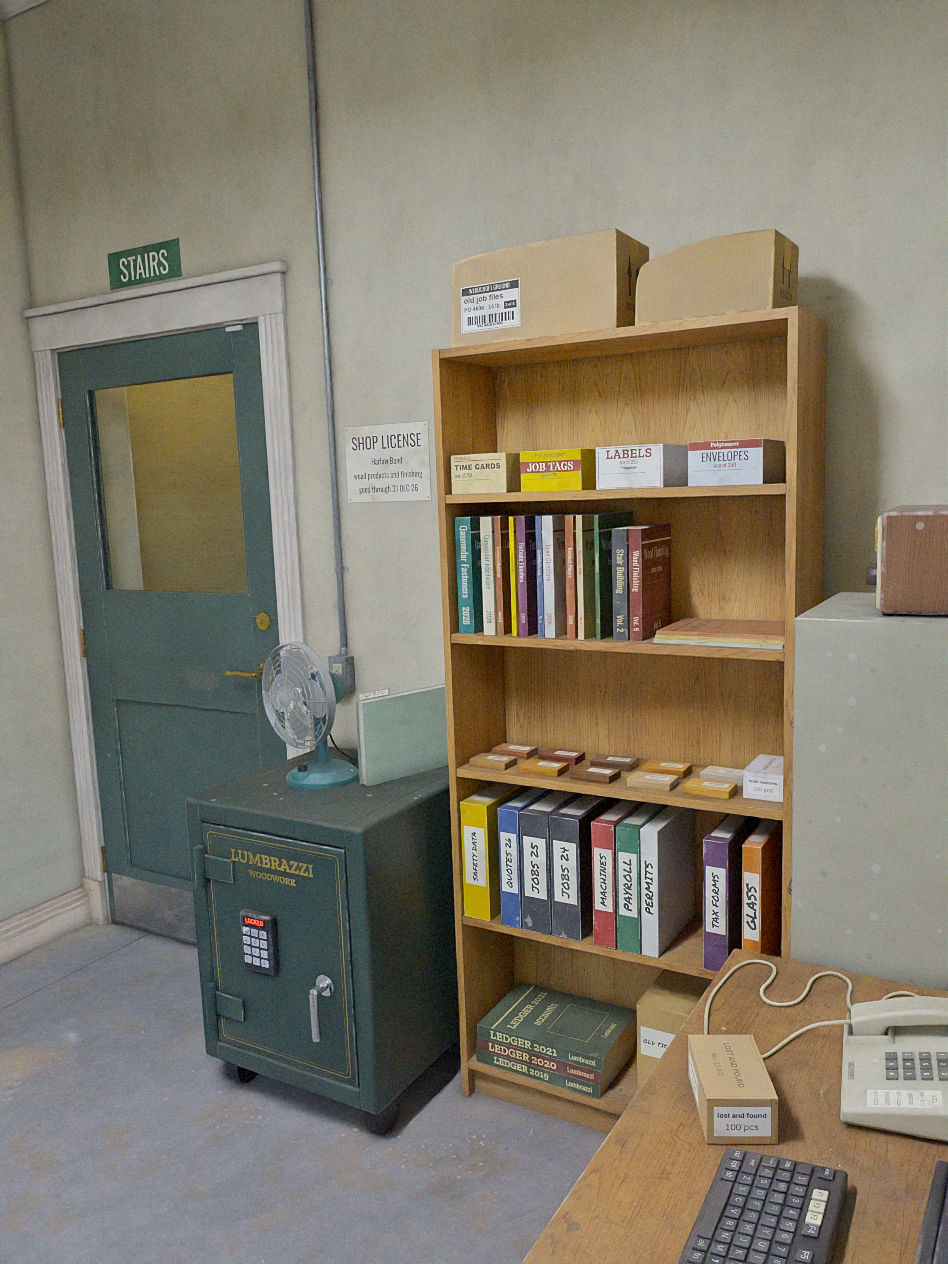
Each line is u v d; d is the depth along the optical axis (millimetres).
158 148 2991
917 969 1566
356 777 2584
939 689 1490
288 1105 2530
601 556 2177
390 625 2811
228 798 2469
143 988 3163
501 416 2495
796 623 1583
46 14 3147
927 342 2021
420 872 2419
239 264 2898
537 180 2395
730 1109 1185
